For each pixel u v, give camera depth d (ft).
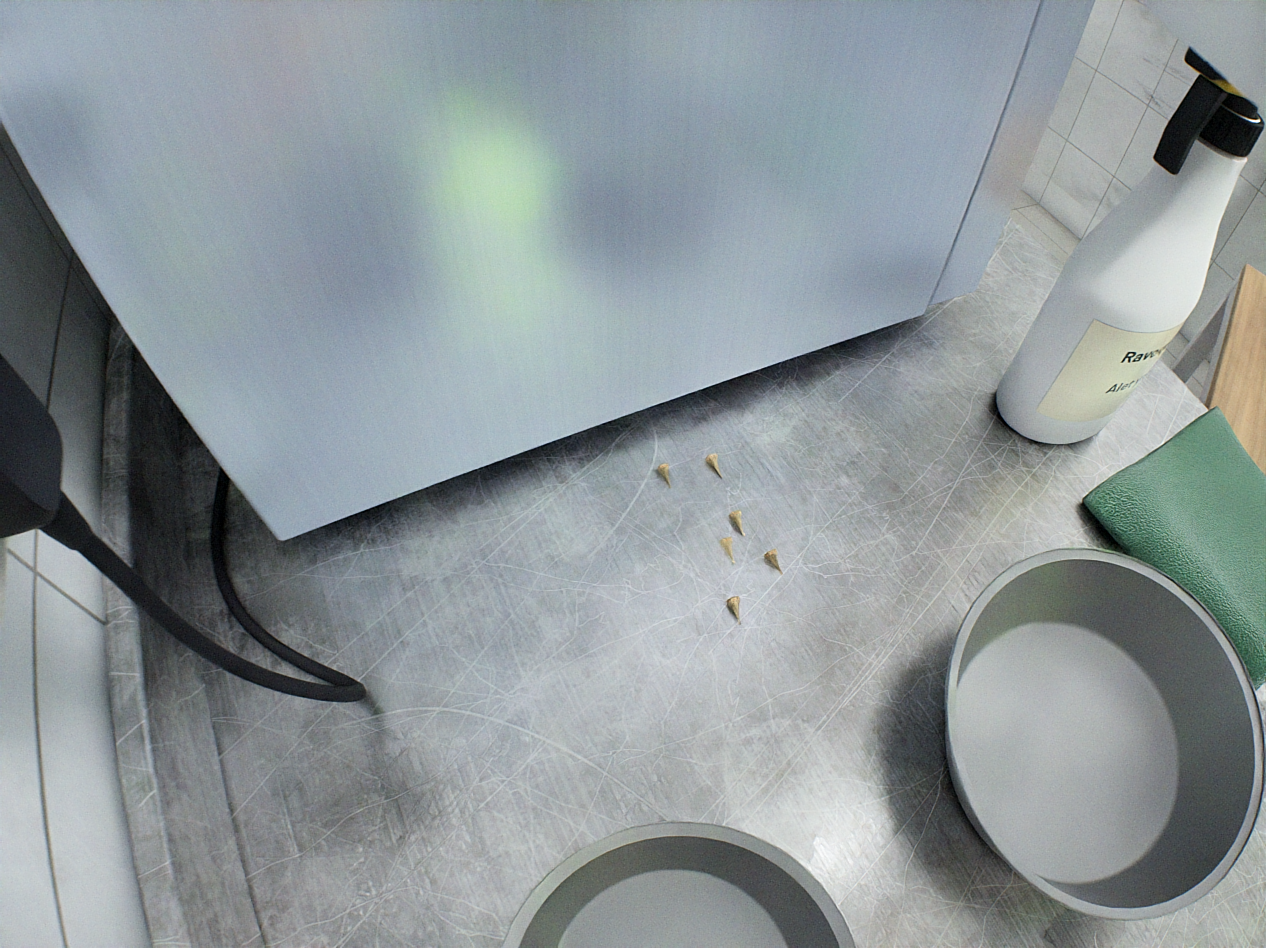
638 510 1.145
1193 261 0.885
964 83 0.888
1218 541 1.079
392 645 1.008
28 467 0.406
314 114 0.584
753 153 0.852
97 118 0.481
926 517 1.144
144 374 1.117
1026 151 1.074
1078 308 0.998
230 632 1.008
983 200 1.136
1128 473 1.140
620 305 0.972
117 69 0.460
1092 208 6.209
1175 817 0.832
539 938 0.724
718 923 0.800
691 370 1.159
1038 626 1.025
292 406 0.847
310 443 0.910
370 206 0.689
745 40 0.714
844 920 0.682
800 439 1.229
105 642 0.811
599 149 0.758
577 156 0.753
